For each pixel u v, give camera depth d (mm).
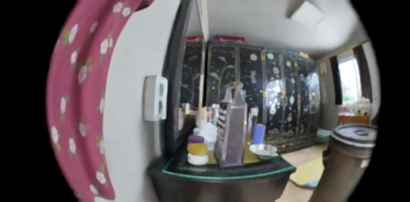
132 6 98
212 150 410
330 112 1684
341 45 937
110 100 139
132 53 189
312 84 1628
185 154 365
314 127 1582
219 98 1636
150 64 278
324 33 1014
